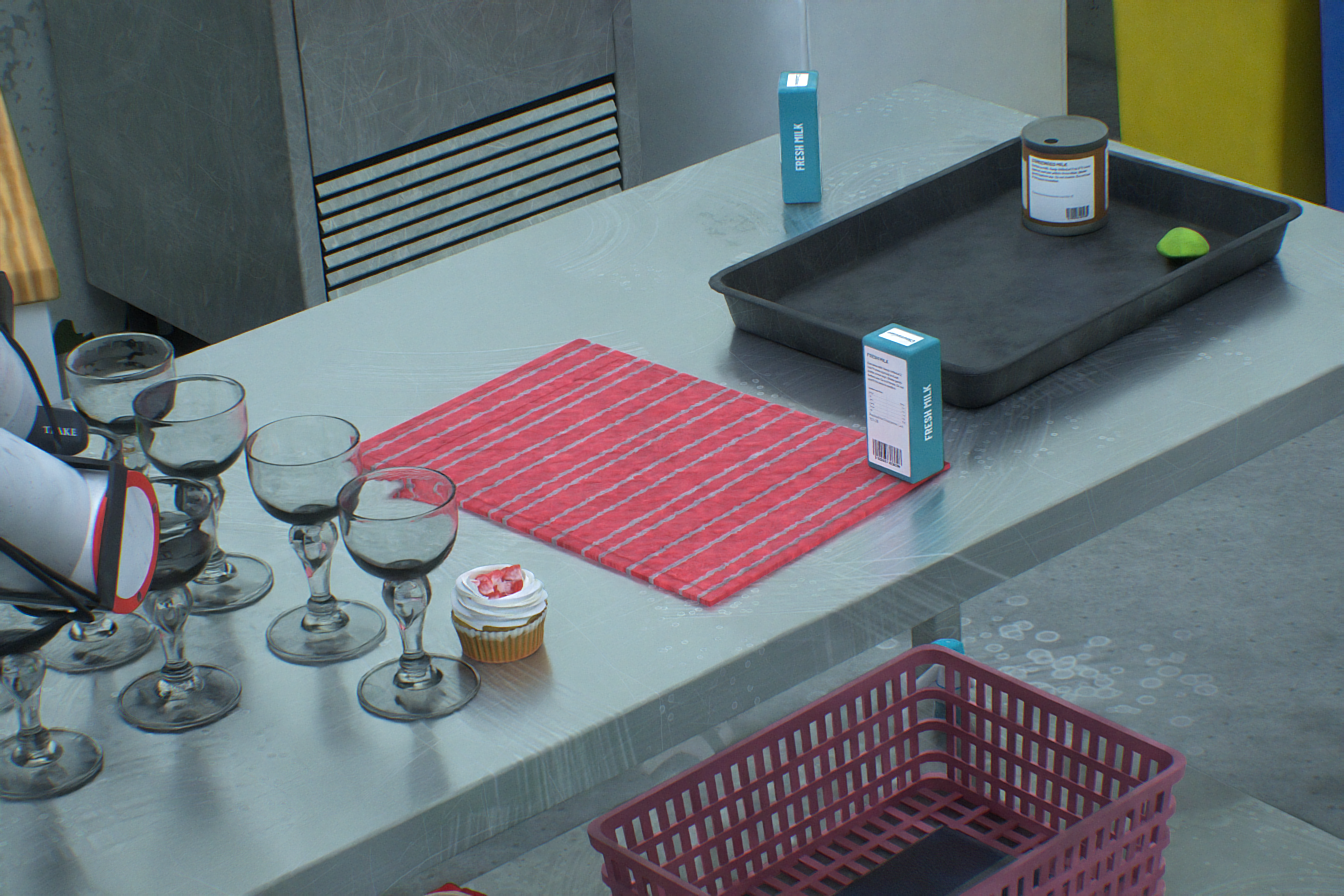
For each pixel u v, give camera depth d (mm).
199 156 4387
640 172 4612
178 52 4341
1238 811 3178
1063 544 2470
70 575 1863
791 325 2696
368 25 4241
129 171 4545
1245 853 3114
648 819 3009
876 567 2379
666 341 2744
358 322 2817
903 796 3226
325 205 4284
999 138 3097
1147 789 2963
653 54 4950
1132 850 2990
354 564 2432
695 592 2354
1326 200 4978
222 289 4457
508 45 4396
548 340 2760
